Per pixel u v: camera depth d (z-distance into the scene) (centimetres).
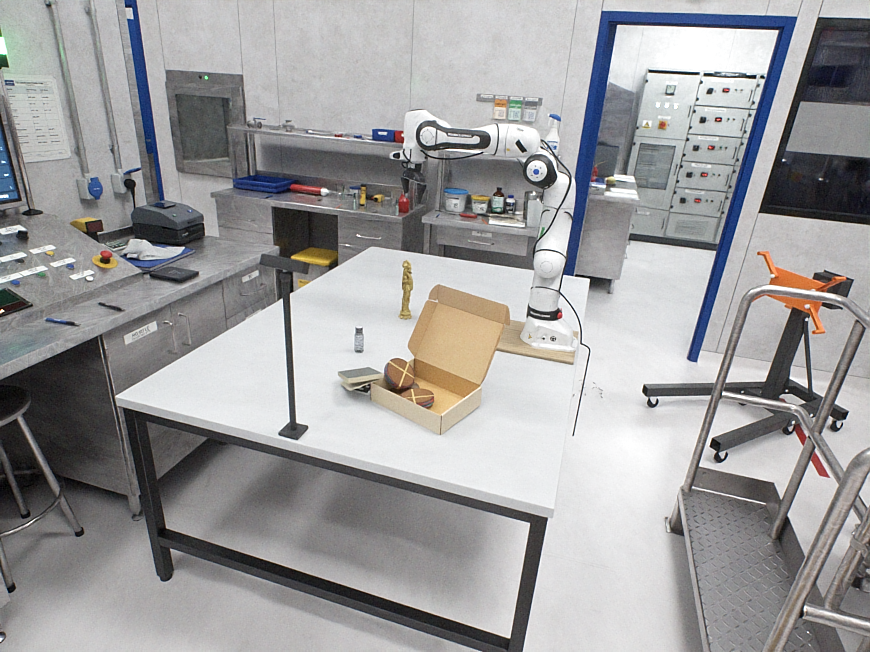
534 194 363.8
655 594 198.7
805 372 363.4
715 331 370.8
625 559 213.0
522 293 266.0
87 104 233.2
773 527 199.5
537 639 179.2
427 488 138.2
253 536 211.8
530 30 335.6
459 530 221.6
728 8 303.1
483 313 168.8
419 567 203.1
